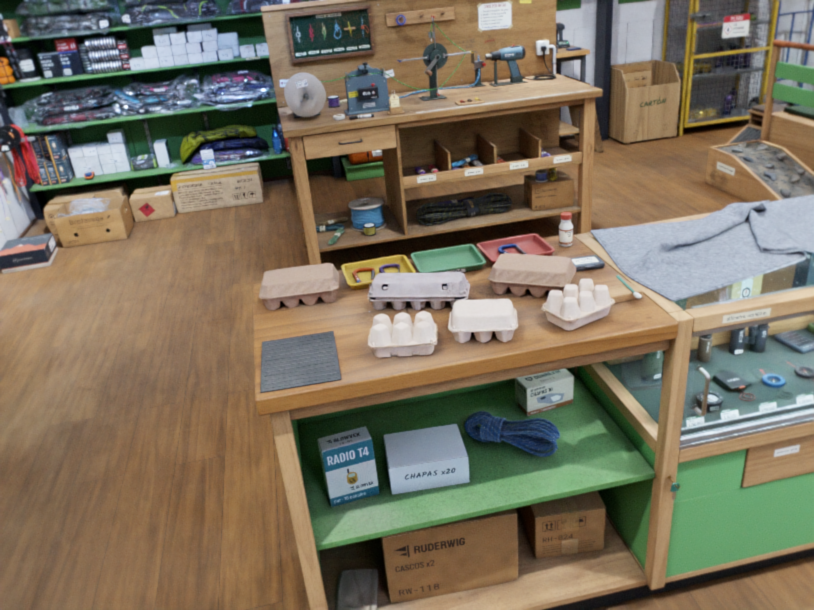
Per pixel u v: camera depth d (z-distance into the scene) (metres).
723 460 1.778
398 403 2.133
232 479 2.617
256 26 5.616
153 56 5.262
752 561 1.972
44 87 5.499
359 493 1.770
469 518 1.845
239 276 4.326
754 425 1.738
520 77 4.362
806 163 4.726
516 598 1.909
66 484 2.675
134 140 5.797
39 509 2.560
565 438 1.923
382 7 4.194
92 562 2.305
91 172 5.595
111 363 3.486
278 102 4.306
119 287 4.334
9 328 3.946
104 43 5.159
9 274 4.692
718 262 1.778
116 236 5.097
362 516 1.723
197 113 5.805
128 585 2.204
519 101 3.905
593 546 2.023
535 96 3.959
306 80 3.808
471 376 1.523
